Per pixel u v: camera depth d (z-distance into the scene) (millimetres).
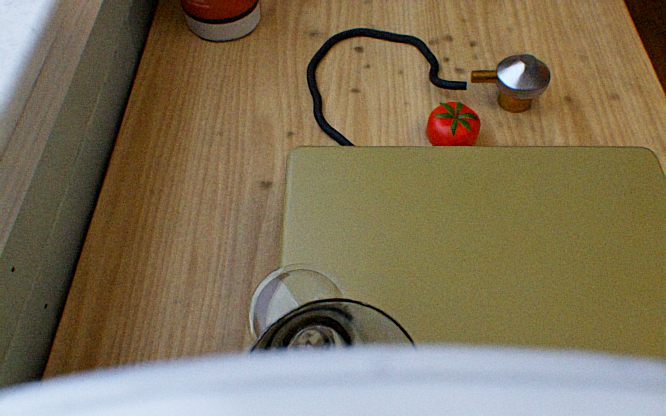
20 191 471
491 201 469
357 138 650
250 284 543
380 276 430
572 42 743
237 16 719
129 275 549
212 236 574
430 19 772
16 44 420
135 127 660
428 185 479
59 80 535
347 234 451
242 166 627
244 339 512
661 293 421
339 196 473
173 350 506
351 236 450
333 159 496
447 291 422
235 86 699
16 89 402
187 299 534
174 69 716
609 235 450
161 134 654
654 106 676
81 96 616
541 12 779
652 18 2204
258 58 728
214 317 524
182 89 696
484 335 403
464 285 425
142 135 653
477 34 753
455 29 759
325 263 436
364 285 425
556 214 462
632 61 721
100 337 513
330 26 764
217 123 664
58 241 567
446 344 399
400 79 705
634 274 430
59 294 570
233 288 541
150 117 669
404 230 453
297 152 501
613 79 703
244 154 636
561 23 765
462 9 784
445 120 607
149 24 829
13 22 434
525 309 414
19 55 414
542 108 675
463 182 481
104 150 674
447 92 692
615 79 703
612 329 405
